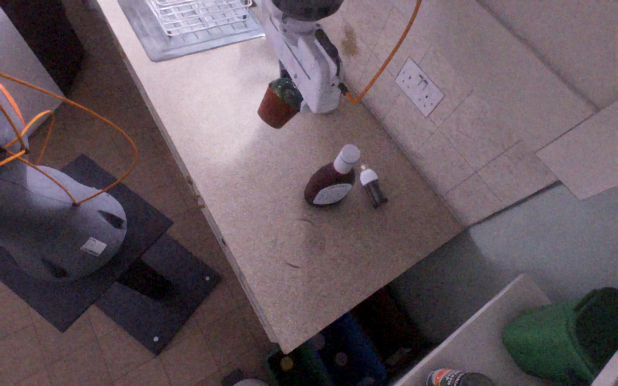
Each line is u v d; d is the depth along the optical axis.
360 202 0.855
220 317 1.492
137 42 0.949
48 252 0.613
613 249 0.598
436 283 1.117
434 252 1.054
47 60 1.651
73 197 0.579
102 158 1.722
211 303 1.511
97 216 0.679
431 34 0.399
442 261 1.038
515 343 0.611
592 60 0.284
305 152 0.892
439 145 0.836
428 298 1.201
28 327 1.335
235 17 1.052
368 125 0.981
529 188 0.679
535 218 0.703
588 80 0.292
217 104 0.906
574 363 0.506
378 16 0.827
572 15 0.283
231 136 0.868
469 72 0.378
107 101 1.883
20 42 1.471
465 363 0.614
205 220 1.682
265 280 0.717
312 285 0.733
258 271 0.723
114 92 1.920
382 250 0.805
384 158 0.936
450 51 0.387
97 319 1.394
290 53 0.425
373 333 1.589
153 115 1.627
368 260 0.786
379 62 0.893
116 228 0.738
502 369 0.622
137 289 1.177
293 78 0.442
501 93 0.356
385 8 0.798
